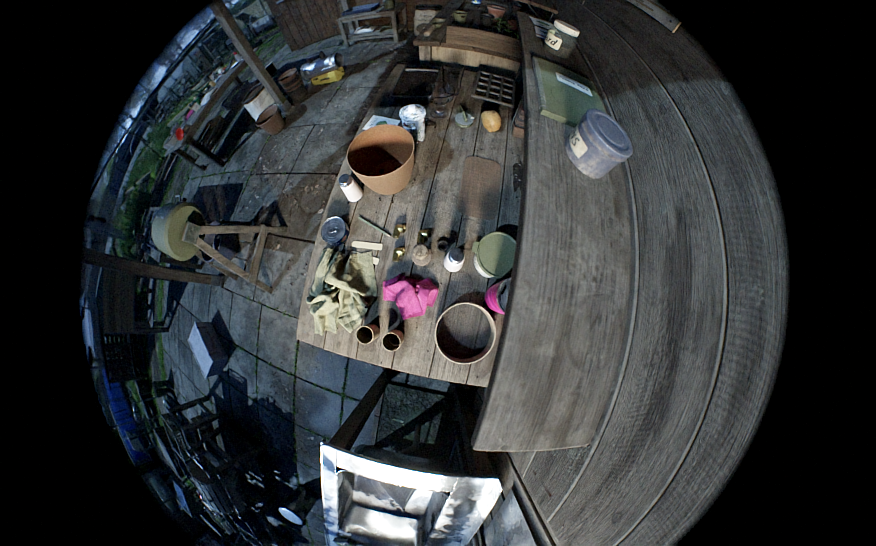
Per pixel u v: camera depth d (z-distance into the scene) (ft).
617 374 0.719
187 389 4.336
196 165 4.599
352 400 4.521
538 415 0.711
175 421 2.143
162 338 4.498
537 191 0.792
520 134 2.223
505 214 2.209
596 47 0.707
